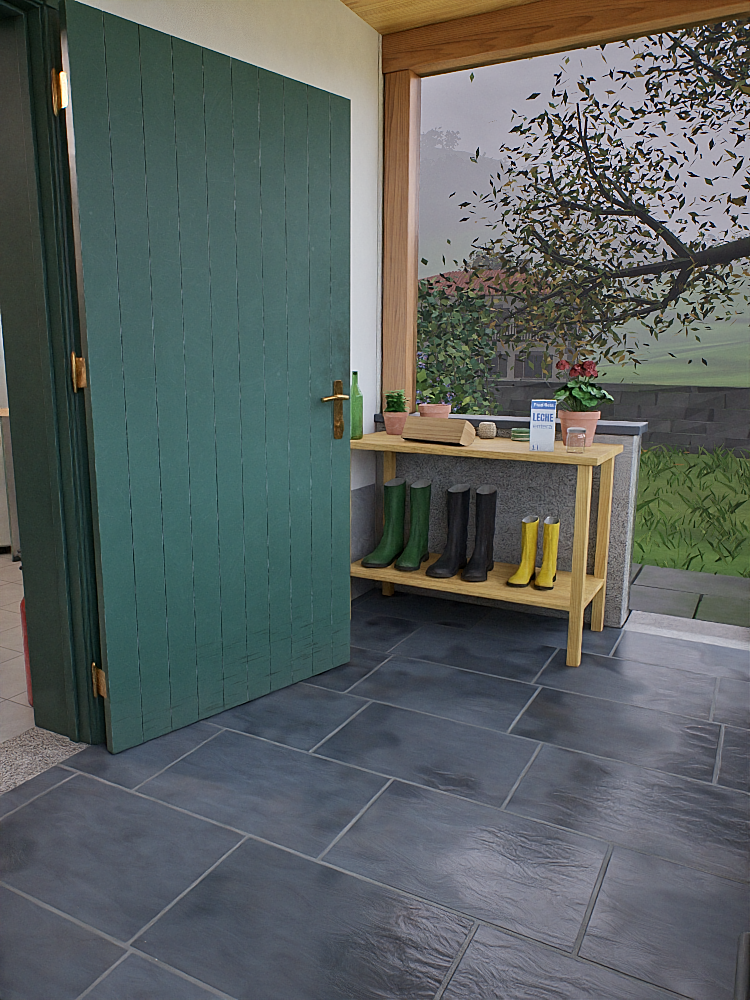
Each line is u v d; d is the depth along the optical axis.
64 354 2.047
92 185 1.927
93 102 1.901
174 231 2.110
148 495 2.162
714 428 9.784
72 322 2.042
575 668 2.858
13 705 2.516
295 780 2.081
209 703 2.421
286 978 1.417
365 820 1.903
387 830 1.863
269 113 2.285
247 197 2.268
